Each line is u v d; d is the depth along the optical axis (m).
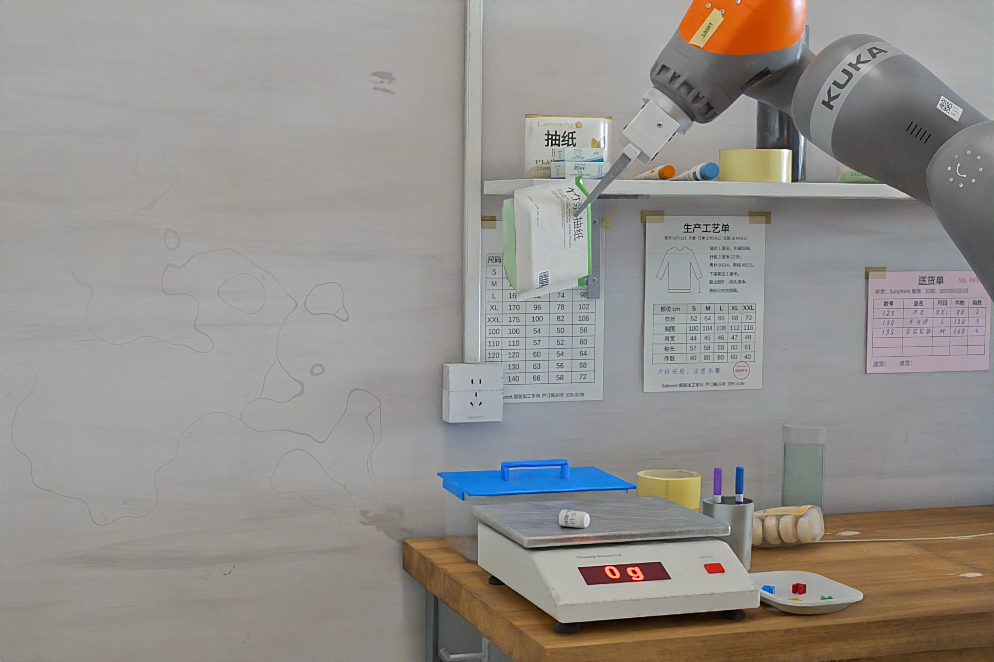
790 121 2.416
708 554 1.966
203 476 2.295
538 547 1.954
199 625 2.310
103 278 2.228
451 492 2.272
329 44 2.304
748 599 1.910
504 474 2.281
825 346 2.606
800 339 2.590
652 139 1.828
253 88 2.274
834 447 2.626
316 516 2.353
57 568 2.239
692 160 2.504
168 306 2.260
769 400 2.581
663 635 1.852
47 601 2.238
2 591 2.217
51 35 2.180
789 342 2.584
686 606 1.884
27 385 2.206
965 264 2.680
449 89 2.367
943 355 2.679
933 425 2.685
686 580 1.909
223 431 2.299
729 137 2.521
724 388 2.551
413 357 2.382
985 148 1.536
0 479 2.204
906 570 2.201
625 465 2.507
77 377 2.227
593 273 2.442
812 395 2.605
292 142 2.298
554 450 2.467
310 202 2.314
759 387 2.571
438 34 2.355
